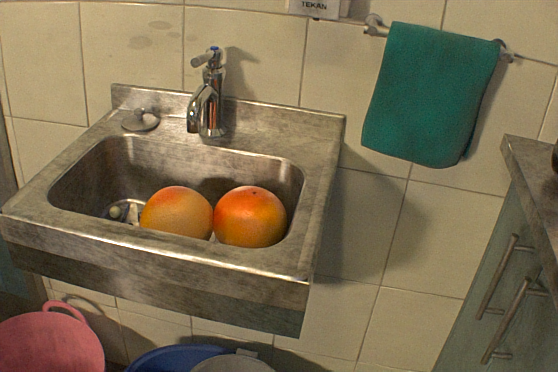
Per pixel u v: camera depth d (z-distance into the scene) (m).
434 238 0.891
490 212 0.837
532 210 0.581
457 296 0.954
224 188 0.800
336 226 0.922
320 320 1.065
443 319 0.995
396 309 1.004
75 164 0.709
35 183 0.649
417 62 0.649
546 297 0.563
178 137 0.790
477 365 0.775
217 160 0.780
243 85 0.809
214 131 0.794
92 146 0.753
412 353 1.068
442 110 0.677
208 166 0.788
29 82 0.889
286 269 0.545
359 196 0.877
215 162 0.782
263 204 0.690
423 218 0.874
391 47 0.644
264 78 0.795
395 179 0.844
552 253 0.496
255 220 0.677
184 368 1.145
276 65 0.778
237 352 1.078
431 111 0.685
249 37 0.761
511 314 0.587
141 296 0.607
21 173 1.023
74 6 0.785
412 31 0.639
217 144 0.779
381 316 1.023
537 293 0.563
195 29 0.771
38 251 0.609
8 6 0.806
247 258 0.558
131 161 0.811
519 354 0.609
